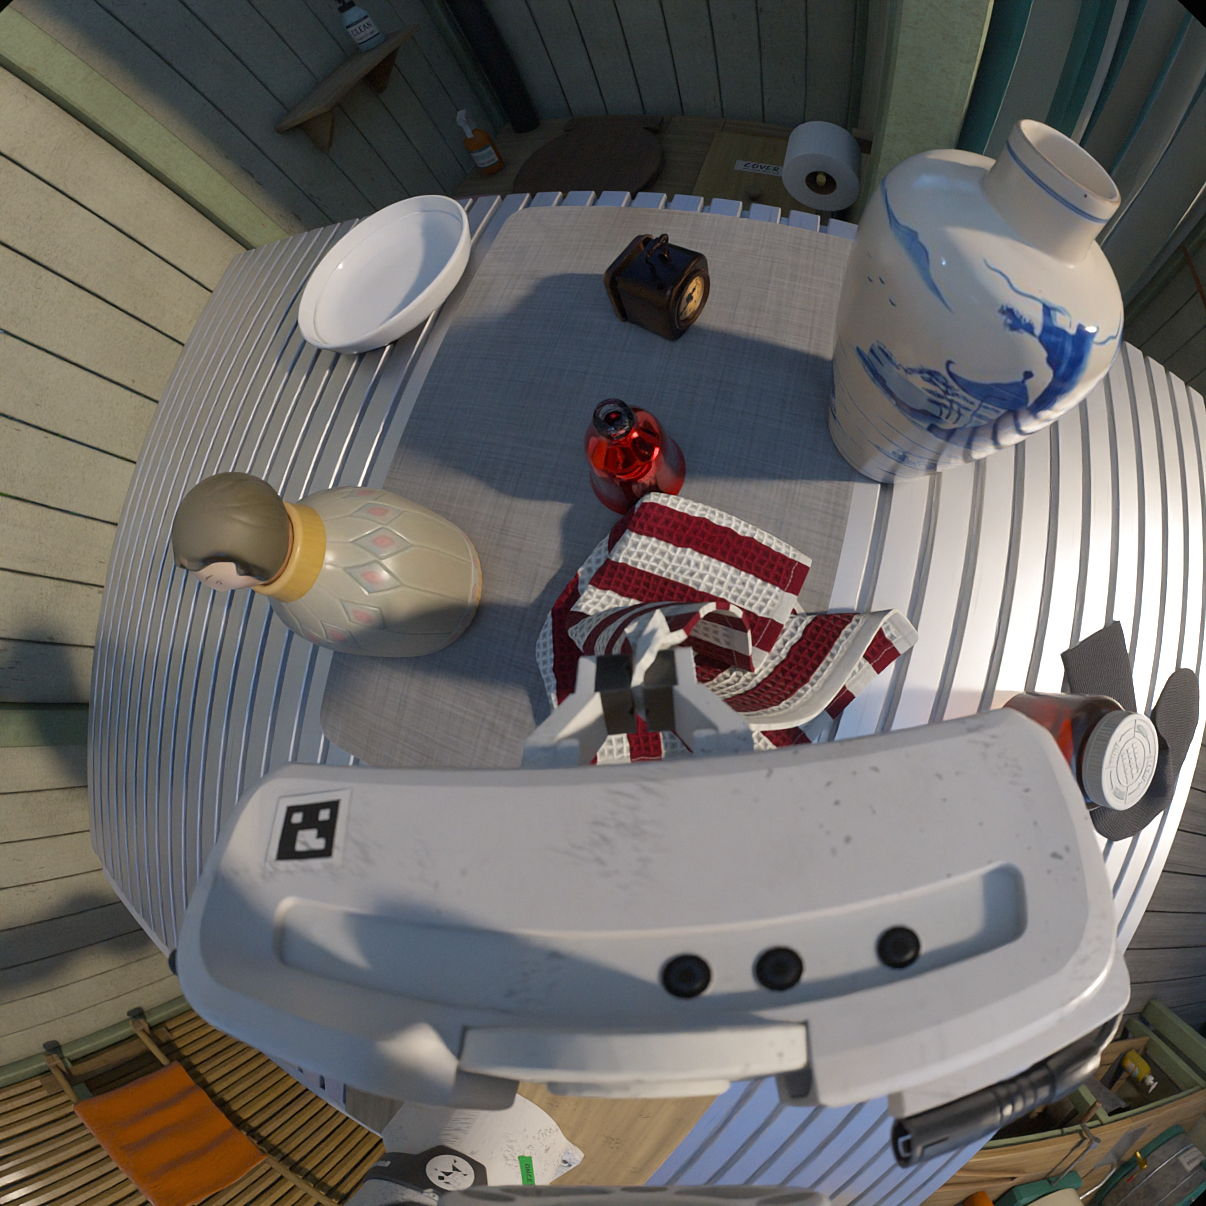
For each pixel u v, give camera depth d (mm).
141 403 587
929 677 286
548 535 355
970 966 52
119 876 488
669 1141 265
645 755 319
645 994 65
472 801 99
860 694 297
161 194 417
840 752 94
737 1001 61
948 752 87
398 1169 189
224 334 516
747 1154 257
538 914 77
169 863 446
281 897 81
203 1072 616
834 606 307
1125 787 144
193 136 394
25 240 234
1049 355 110
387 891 83
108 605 526
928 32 128
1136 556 243
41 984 375
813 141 420
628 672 139
